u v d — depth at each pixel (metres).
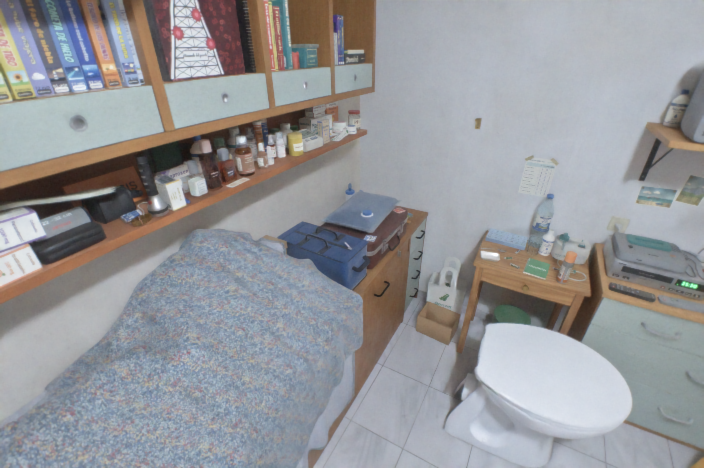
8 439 0.685
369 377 1.928
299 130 1.448
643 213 1.567
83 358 0.926
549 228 1.830
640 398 1.497
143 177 0.818
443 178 2.018
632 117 1.427
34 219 0.633
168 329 0.928
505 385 1.262
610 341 1.452
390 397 1.814
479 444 1.555
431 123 1.903
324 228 1.524
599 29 1.351
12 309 0.789
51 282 0.853
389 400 1.798
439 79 1.773
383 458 1.535
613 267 1.420
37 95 0.573
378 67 1.910
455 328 2.165
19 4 0.518
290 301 1.183
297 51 1.188
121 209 0.852
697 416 1.393
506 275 1.671
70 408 0.733
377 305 1.712
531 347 1.417
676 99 1.270
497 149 1.785
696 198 1.431
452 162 1.945
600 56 1.390
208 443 0.848
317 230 1.555
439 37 1.679
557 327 2.073
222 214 1.323
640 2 1.248
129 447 0.753
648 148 1.446
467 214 2.044
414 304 2.476
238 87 0.924
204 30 0.823
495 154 1.802
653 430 1.575
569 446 1.555
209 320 0.996
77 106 0.606
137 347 0.890
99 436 0.739
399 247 1.793
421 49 1.749
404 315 2.376
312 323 1.210
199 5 0.795
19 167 0.555
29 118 0.548
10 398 0.822
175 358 0.867
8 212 0.623
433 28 1.674
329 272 1.426
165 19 0.735
